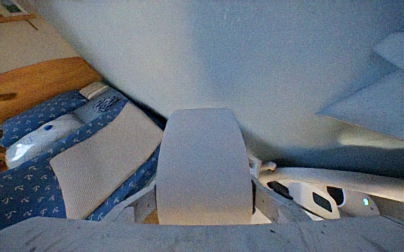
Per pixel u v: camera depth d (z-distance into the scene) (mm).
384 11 79
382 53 82
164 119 1026
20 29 795
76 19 463
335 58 116
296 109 191
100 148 780
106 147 789
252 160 281
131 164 706
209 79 268
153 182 74
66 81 1169
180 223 57
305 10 103
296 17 111
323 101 155
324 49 116
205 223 58
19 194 536
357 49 101
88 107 1117
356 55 105
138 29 274
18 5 712
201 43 204
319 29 107
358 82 118
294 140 252
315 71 136
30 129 851
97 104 1056
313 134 208
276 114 227
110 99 1126
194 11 166
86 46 721
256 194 68
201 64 245
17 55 837
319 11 99
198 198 56
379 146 152
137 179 629
